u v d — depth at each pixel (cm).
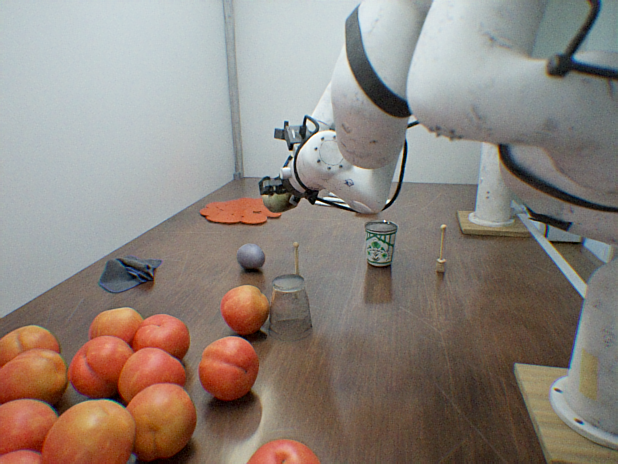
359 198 64.8
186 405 50.8
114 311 68.3
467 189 170.2
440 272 98.7
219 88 173.7
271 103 184.5
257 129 189.4
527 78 27.5
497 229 120.5
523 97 27.7
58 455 40.6
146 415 48.1
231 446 52.8
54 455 40.7
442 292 89.5
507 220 124.5
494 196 121.3
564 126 29.2
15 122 83.1
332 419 56.7
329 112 96.6
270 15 173.3
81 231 102.0
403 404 59.1
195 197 158.1
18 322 80.8
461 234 122.1
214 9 165.5
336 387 62.6
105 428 42.3
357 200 65.2
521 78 27.5
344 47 42.1
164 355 57.6
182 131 146.3
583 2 326.4
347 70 40.2
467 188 171.7
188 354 70.6
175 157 142.7
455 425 55.4
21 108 84.3
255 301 72.7
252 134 190.6
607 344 48.4
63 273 97.1
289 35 174.3
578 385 52.7
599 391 50.2
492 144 119.4
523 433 54.0
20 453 42.5
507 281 93.9
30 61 85.8
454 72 29.1
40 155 89.3
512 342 72.4
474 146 173.6
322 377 64.7
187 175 151.3
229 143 186.6
